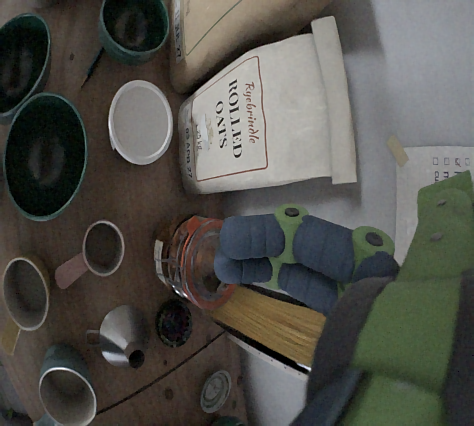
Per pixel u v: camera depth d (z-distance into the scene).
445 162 0.144
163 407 0.288
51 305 0.169
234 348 0.442
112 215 0.250
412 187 0.183
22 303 0.128
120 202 0.259
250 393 0.473
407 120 0.177
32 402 0.101
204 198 0.382
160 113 0.239
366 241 0.052
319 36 0.165
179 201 0.340
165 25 0.242
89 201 0.223
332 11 0.215
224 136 0.246
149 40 0.259
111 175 0.248
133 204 0.275
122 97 0.197
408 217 0.190
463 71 0.097
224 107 0.237
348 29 0.207
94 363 0.207
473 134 0.105
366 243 0.051
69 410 0.136
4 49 0.067
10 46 0.076
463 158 0.122
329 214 0.275
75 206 0.207
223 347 0.414
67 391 0.158
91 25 0.195
